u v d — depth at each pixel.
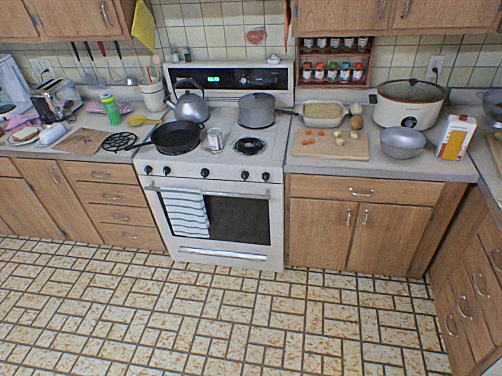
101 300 2.026
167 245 2.055
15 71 1.994
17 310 2.014
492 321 1.195
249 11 1.635
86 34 1.544
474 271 1.345
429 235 1.636
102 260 2.266
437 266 1.774
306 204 1.624
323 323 1.815
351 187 1.500
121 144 1.697
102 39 1.564
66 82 1.934
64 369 1.726
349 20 1.304
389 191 1.475
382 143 1.409
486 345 1.223
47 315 1.973
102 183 1.802
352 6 1.270
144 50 1.873
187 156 1.589
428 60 1.636
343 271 2.061
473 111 1.698
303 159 1.485
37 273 2.220
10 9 1.530
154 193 1.738
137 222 1.984
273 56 1.711
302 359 1.679
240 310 1.910
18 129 1.882
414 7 1.235
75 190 1.909
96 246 2.368
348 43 1.596
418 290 1.926
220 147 1.589
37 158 1.774
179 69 1.845
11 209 2.141
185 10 1.687
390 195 1.490
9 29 1.599
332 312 1.860
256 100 1.694
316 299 1.928
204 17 1.692
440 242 1.756
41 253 2.354
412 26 1.278
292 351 1.713
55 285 2.135
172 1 1.669
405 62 1.663
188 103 1.751
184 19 1.718
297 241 1.830
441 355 1.646
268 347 1.737
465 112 1.696
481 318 1.269
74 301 2.034
